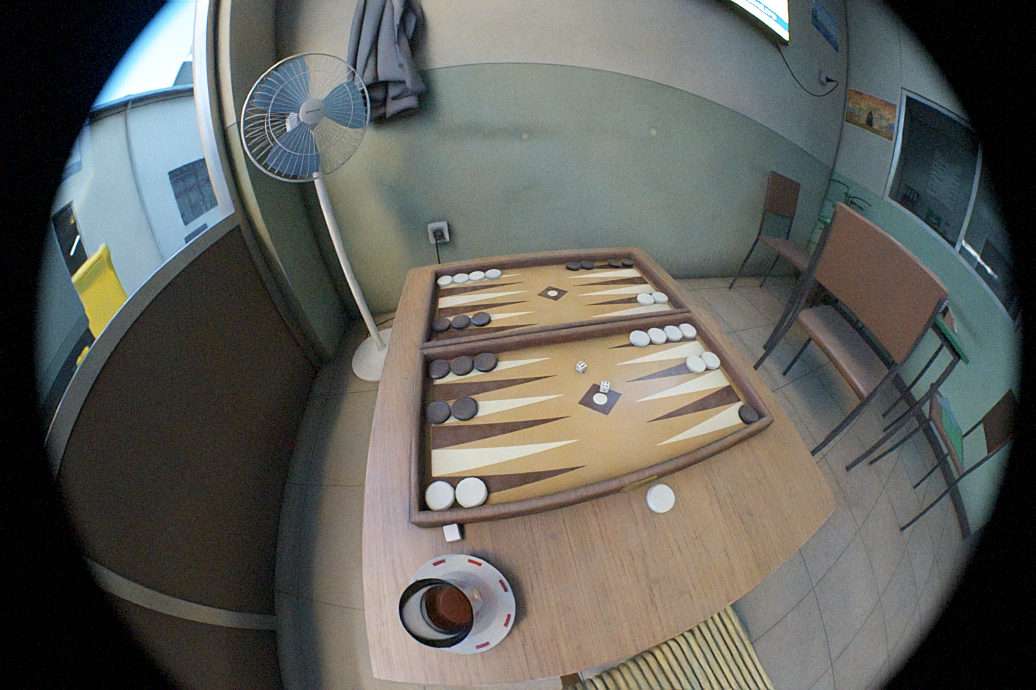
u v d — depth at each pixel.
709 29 0.541
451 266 0.631
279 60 0.392
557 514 0.254
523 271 0.589
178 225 2.493
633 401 0.346
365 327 1.286
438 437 0.313
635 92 0.822
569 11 0.548
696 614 0.155
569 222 1.235
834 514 0.482
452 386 0.369
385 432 0.321
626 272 0.589
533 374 0.383
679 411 0.330
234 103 0.304
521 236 1.244
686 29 0.567
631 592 0.187
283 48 0.360
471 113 0.824
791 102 0.742
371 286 1.243
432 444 0.305
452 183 1.010
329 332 1.099
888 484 0.427
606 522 0.244
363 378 1.028
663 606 0.170
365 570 0.195
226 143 0.377
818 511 0.192
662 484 0.263
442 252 1.217
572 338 0.424
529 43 0.647
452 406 0.337
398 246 1.144
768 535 0.196
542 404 0.348
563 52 0.686
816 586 0.327
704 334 0.420
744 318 1.317
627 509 0.253
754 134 0.939
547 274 0.578
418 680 0.114
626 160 1.051
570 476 0.278
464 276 0.566
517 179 1.053
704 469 0.275
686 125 0.932
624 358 0.402
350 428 0.870
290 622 0.329
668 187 1.164
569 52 0.687
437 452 0.298
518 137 0.927
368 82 0.568
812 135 0.873
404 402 0.357
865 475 0.525
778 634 0.270
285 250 0.768
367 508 0.247
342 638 0.353
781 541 0.185
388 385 0.377
